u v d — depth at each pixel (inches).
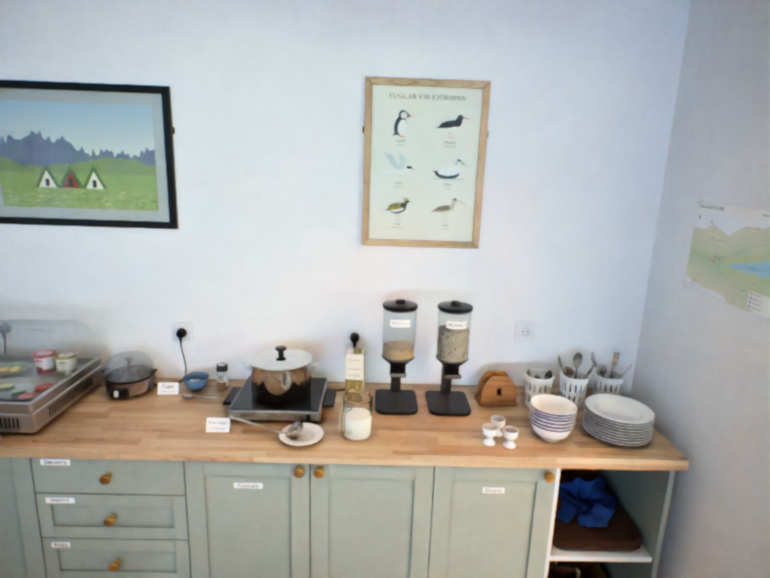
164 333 81.52
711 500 64.46
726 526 61.63
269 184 76.48
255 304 80.69
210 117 74.15
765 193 56.97
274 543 66.87
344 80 73.32
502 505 66.17
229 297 80.35
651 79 74.02
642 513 72.33
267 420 70.29
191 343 81.98
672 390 73.49
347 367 75.63
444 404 75.89
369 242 77.92
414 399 77.20
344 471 64.29
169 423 68.57
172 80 72.92
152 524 65.90
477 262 79.77
